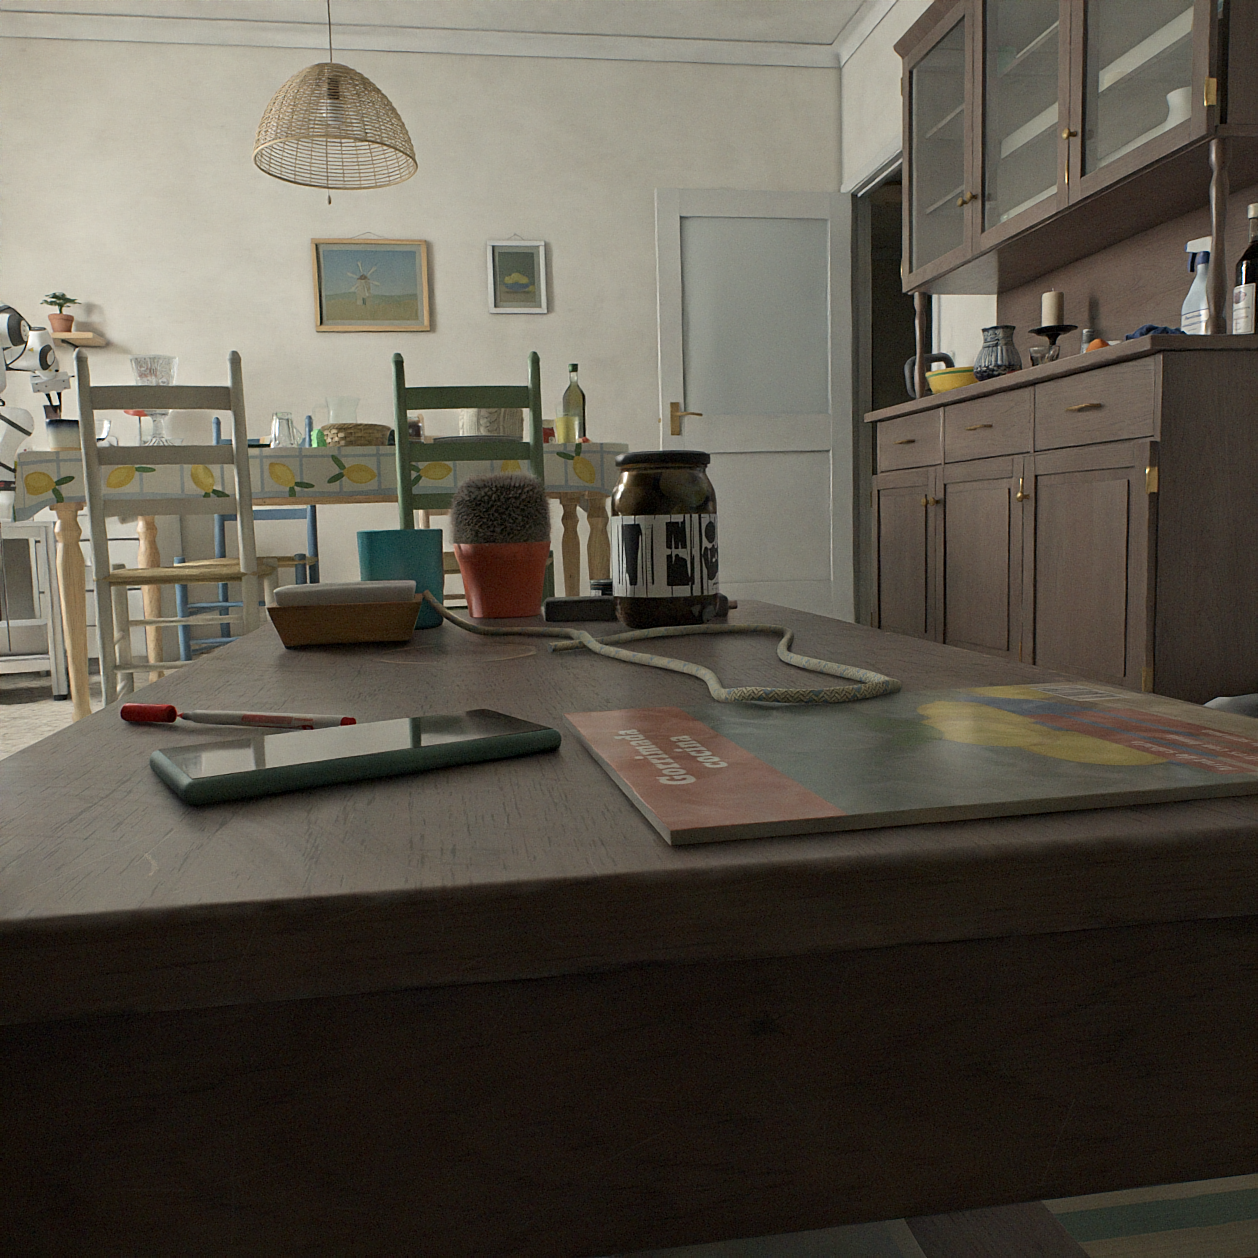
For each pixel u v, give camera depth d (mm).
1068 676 630
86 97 4611
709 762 407
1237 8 2147
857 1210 338
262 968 282
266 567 2900
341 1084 309
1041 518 2629
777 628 896
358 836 339
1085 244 3022
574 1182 323
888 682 551
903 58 3580
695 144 5015
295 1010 305
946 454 3163
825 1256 552
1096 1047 345
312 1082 308
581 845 323
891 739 440
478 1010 313
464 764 438
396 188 4835
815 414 5091
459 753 433
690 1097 326
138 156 4663
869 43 4745
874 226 8145
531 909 291
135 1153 302
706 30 4823
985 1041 339
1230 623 2271
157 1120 302
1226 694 2285
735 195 4933
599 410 5062
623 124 4958
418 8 4548
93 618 4231
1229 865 322
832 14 4702
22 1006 274
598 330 5027
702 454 954
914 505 3350
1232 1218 807
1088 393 2449
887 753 414
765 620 1033
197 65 4665
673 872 298
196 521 4838
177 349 4759
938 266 3360
